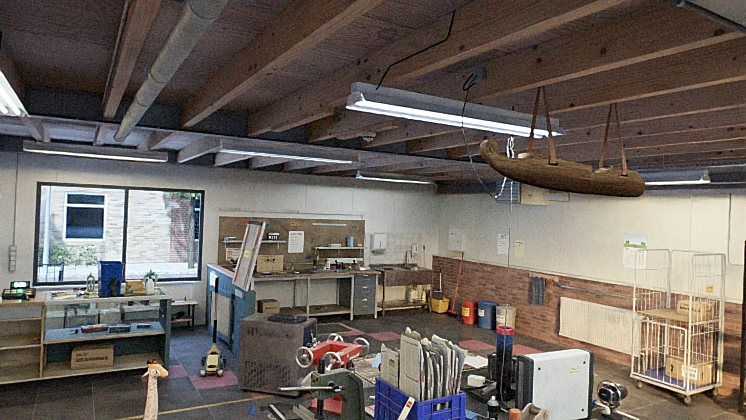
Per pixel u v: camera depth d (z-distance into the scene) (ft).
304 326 17.730
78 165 24.973
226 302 23.484
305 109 11.496
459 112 9.457
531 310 28.164
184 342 24.332
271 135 15.898
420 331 28.437
